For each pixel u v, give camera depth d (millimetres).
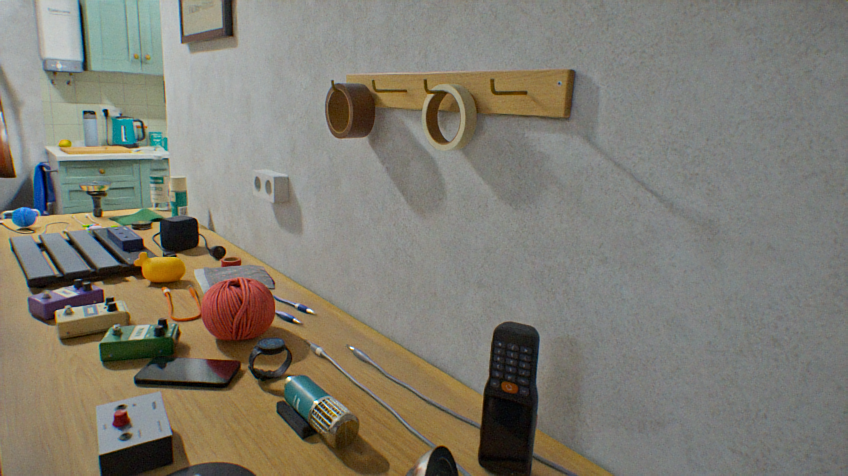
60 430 687
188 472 603
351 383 838
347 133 947
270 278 1283
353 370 879
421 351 957
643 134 597
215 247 1428
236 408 755
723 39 524
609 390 665
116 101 3821
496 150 768
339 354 932
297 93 1216
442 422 746
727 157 532
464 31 792
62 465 623
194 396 780
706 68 539
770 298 516
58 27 3342
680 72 559
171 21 1887
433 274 908
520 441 622
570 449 701
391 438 705
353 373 869
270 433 703
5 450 644
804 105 479
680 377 593
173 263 1223
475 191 809
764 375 527
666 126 576
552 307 720
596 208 652
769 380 524
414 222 933
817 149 475
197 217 1894
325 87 1118
